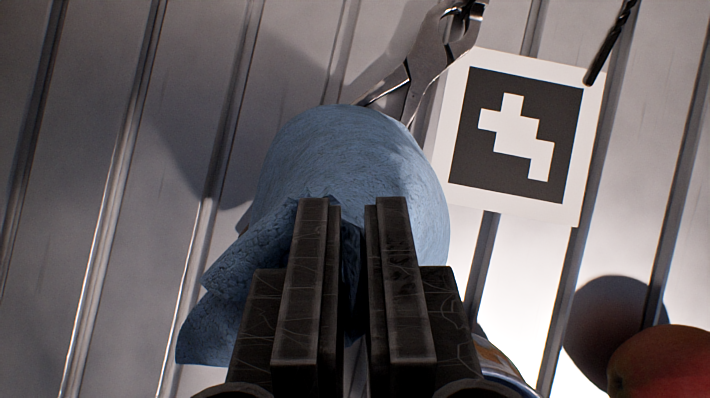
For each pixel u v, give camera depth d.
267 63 0.304
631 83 0.314
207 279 0.105
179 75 0.302
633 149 0.314
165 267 0.303
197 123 0.303
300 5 0.304
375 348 0.060
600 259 0.314
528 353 0.313
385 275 0.069
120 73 0.300
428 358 0.056
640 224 0.315
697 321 0.318
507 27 0.310
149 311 0.303
